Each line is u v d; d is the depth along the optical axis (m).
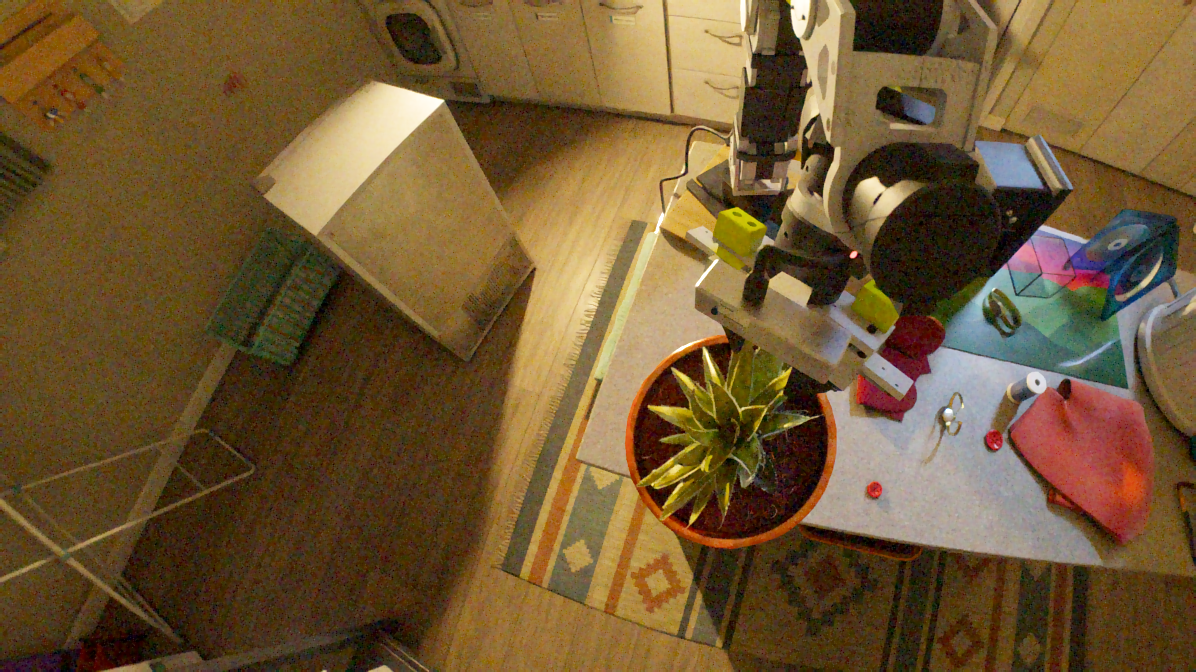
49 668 0.765
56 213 0.851
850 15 0.159
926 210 0.161
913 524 0.514
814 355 0.230
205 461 1.343
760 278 0.226
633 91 1.993
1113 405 0.528
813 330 0.237
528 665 1.093
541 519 1.319
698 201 0.759
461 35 1.889
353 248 0.954
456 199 1.237
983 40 0.165
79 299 0.949
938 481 0.539
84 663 0.810
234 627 1.049
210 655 0.989
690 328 0.659
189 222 1.309
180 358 1.342
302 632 1.075
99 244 0.992
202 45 1.182
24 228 0.773
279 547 1.210
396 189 1.018
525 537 1.288
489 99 2.301
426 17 1.790
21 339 0.793
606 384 0.619
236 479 1.238
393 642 1.003
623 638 1.145
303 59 1.641
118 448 1.100
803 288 0.268
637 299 0.684
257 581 1.140
